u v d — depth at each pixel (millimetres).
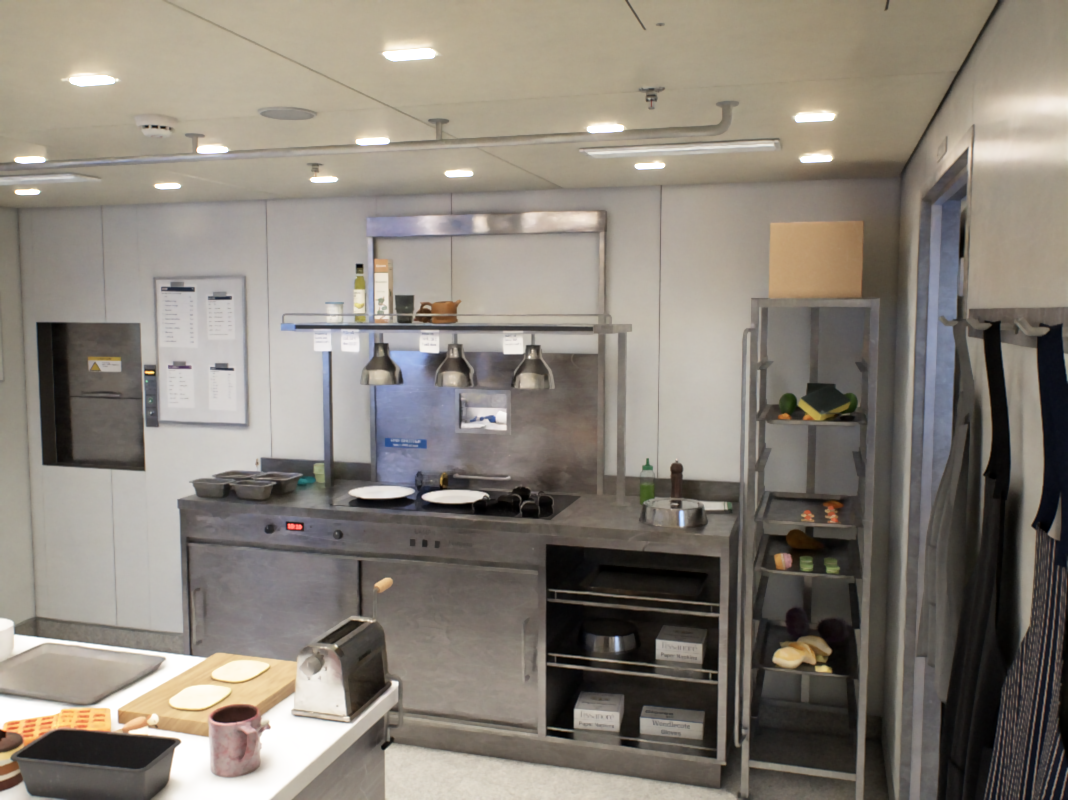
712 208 3779
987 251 1629
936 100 2273
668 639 3529
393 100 2284
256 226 4366
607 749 3486
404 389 4192
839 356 3688
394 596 3680
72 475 4778
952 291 2763
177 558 4639
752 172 3461
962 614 1517
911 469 2835
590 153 2986
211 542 3877
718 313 3805
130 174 3538
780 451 3781
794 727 3851
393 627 3692
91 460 4870
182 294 4493
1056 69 1167
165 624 4691
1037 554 1077
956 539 1619
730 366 3809
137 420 4770
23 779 1635
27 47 1827
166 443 4602
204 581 3890
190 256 4479
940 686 1646
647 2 1548
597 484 3970
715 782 3381
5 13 1617
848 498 3624
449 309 3650
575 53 1864
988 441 1569
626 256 3892
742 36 1747
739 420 3816
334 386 4319
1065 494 971
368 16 1632
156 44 1805
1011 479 1373
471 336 4112
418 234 4095
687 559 3892
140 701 1967
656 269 3861
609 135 2387
